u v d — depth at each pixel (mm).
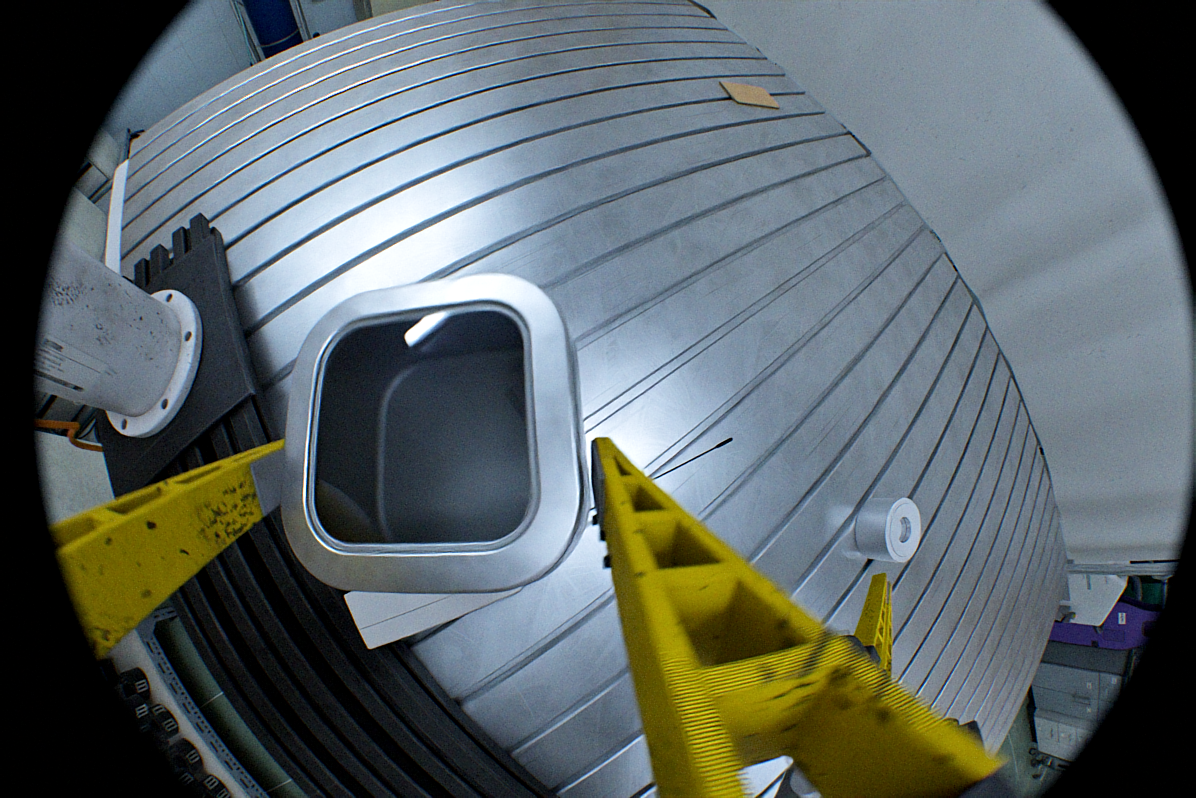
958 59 320
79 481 382
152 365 144
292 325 249
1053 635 1255
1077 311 359
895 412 387
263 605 165
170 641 611
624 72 427
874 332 409
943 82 367
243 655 153
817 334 380
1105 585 629
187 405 172
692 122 426
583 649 249
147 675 423
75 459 389
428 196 307
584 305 318
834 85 515
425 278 290
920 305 460
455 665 223
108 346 105
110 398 116
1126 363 302
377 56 341
